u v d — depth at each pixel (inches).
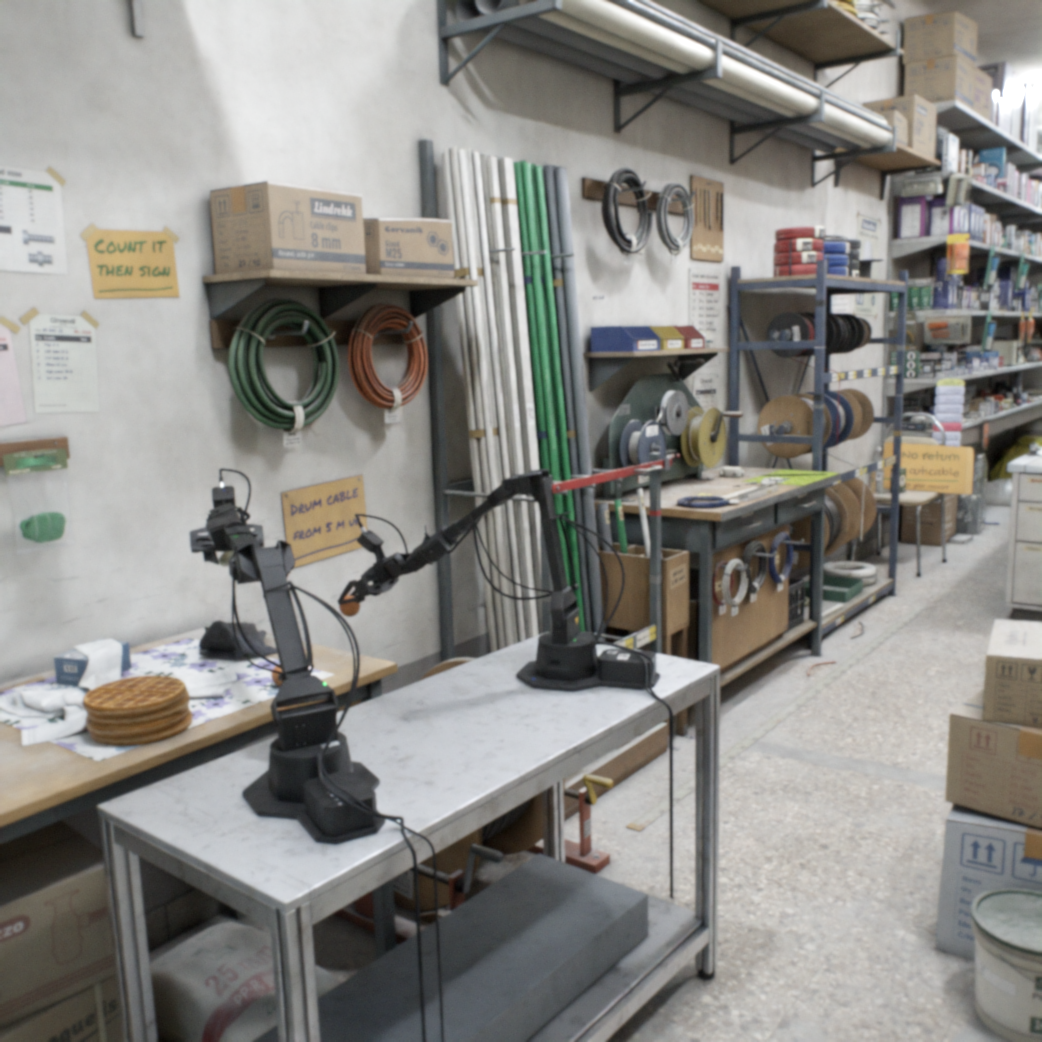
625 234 151.38
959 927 93.36
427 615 126.94
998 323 350.34
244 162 99.49
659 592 138.51
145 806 63.14
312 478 109.93
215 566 100.78
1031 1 257.74
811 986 90.17
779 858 112.39
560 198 132.56
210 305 97.39
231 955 87.79
